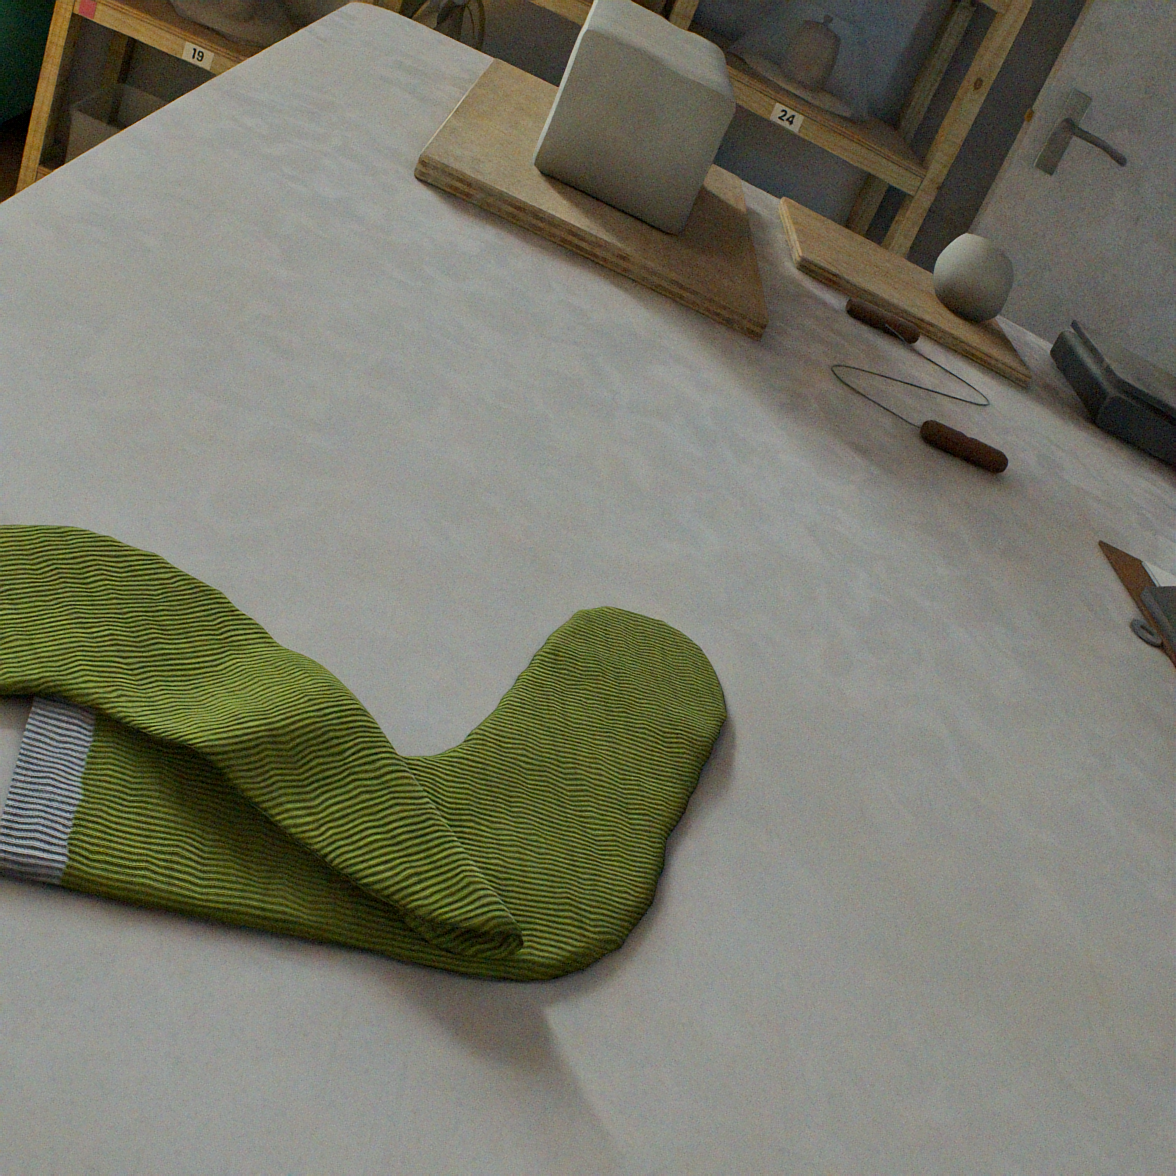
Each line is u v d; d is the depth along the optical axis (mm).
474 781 389
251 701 362
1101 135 2274
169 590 397
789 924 404
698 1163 315
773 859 427
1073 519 876
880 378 933
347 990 312
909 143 2757
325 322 603
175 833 323
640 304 825
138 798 326
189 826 327
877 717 534
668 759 440
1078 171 2310
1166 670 728
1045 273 2406
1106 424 1124
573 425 631
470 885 338
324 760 354
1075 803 550
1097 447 1071
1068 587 762
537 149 901
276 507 464
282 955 312
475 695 428
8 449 421
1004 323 1307
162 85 2875
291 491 476
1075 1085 400
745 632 542
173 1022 283
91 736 335
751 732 483
